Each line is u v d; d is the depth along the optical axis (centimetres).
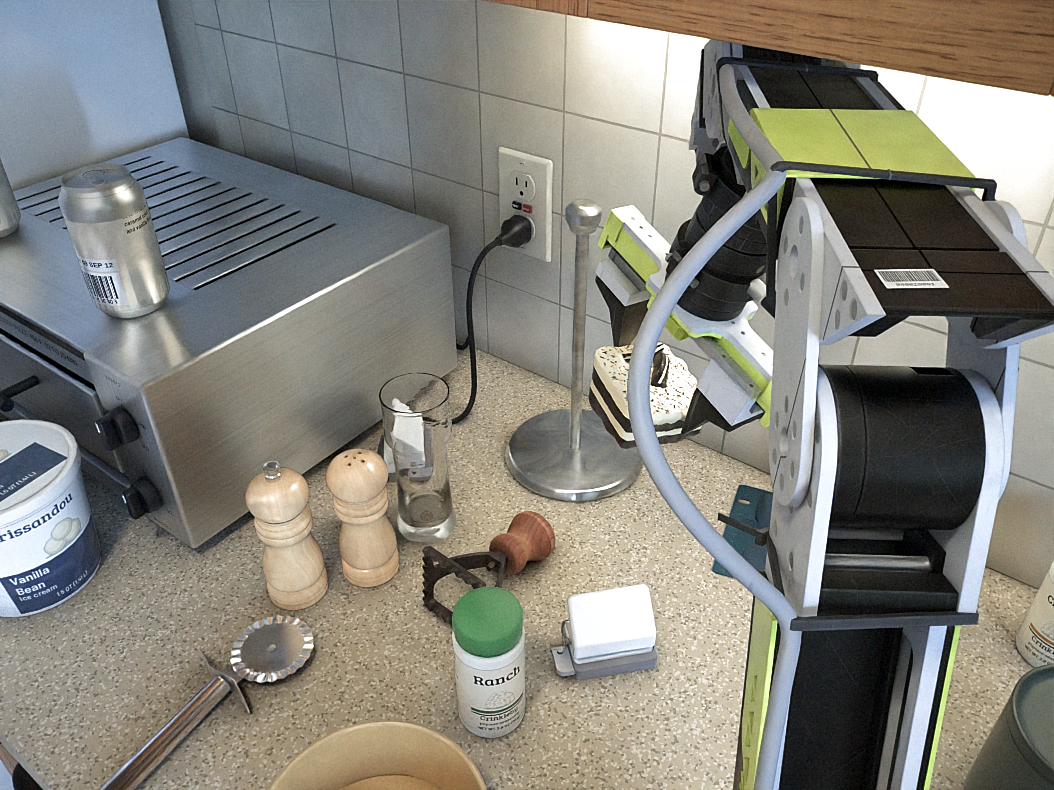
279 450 83.4
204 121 124.1
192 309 77.9
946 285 25.1
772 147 30.9
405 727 59.6
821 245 27.7
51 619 74.5
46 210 95.5
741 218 28.5
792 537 31.0
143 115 115.1
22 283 81.8
